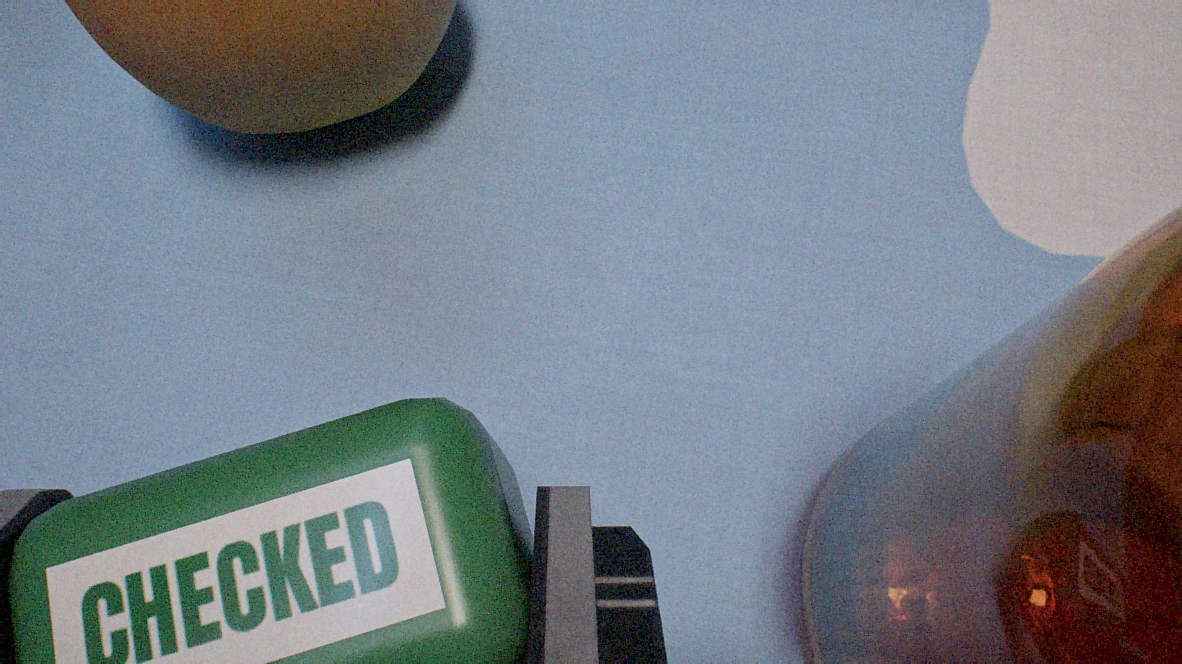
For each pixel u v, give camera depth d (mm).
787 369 168
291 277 178
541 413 167
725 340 170
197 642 92
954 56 186
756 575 157
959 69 185
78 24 199
